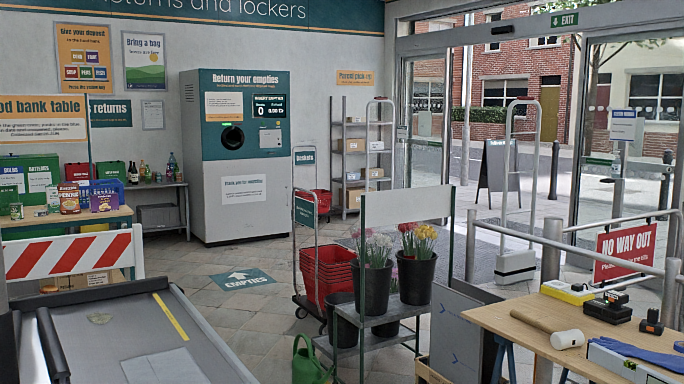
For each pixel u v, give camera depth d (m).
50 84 5.581
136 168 6.125
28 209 3.977
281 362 3.313
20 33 5.387
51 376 1.432
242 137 5.772
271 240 6.174
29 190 5.309
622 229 2.846
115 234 2.503
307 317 3.999
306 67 6.994
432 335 2.691
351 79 7.349
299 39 6.889
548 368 2.641
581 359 1.740
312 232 6.547
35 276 2.372
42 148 5.629
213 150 5.662
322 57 7.088
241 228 5.945
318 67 7.080
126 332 1.704
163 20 6.027
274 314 4.051
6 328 0.814
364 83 7.461
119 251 2.522
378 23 7.421
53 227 3.684
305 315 3.966
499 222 7.075
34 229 3.628
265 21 6.616
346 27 7.184
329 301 3.245
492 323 2.018
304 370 2.919
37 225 3.633
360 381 2.791
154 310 1.884
